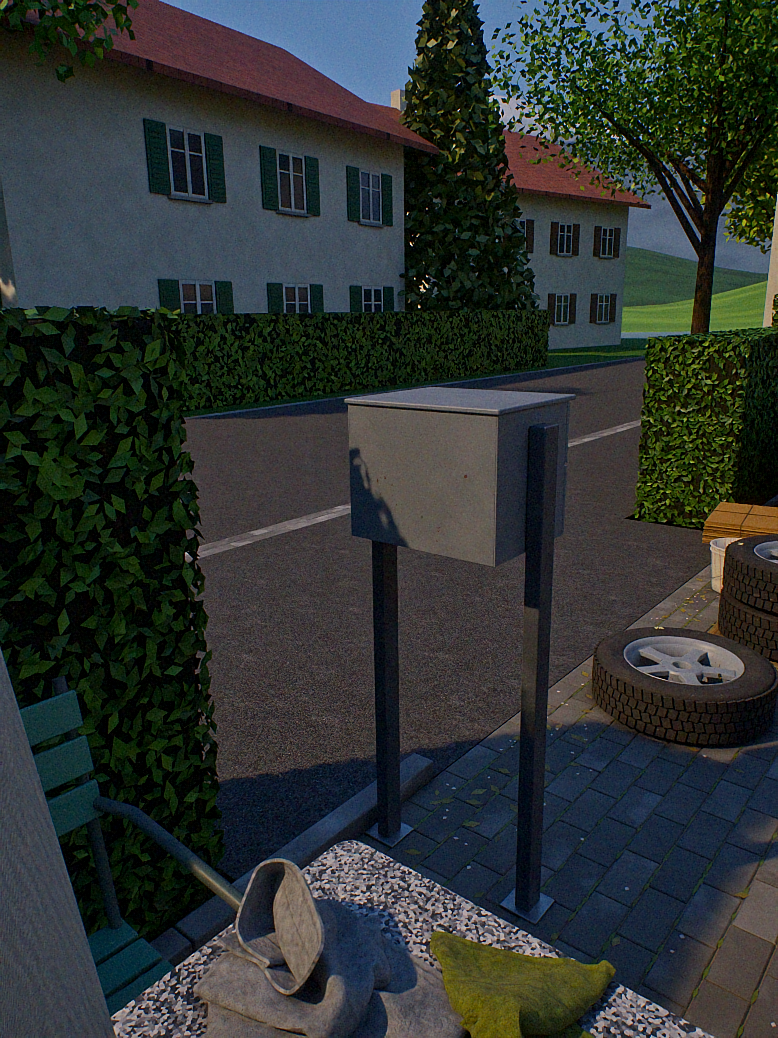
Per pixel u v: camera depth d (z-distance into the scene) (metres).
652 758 2.547
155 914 1.814
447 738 2.684
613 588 4.106
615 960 1.761
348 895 0.942
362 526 1.816
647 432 5.315
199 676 1.796
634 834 2.182
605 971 0.812
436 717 2.825
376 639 2.035
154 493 1.624
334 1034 0.713
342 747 2.640
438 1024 0.754
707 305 11.444
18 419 1.388
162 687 1.730
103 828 1.661
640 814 2.265
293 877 0.861
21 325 1.383
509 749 2.614
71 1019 0.205
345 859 1.004
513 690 3.017
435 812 2.288
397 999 0.767
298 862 2.006
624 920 1.880
